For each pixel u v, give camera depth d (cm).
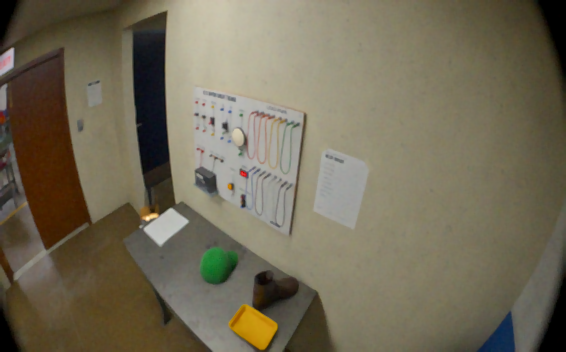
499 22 35.1
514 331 39.3
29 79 102.3
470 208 63.3
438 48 55.9
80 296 144.8
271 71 96.1
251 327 97.2
